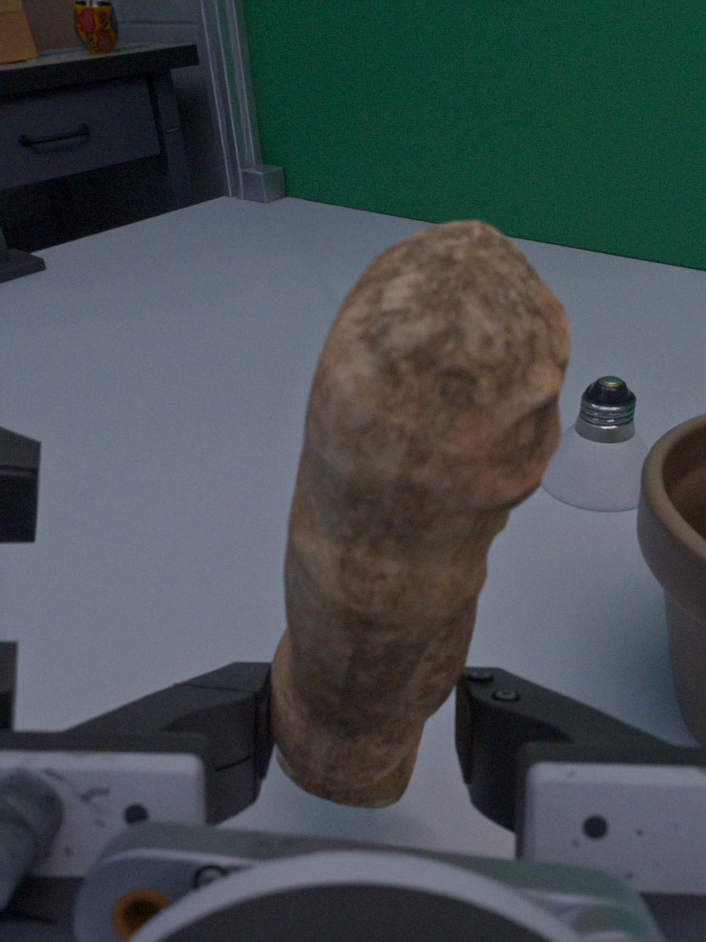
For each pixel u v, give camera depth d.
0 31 1.437
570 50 0.642
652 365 0.509
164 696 0.140
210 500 0.412
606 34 0.617
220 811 0.138
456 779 0.263
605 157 0.661
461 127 0.744
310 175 0.912
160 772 0.088
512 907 0.062
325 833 0.249
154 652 0.322
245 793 0.142
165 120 1.670
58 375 0.558
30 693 0.308
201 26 0.870
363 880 0.061
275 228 0.841
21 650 0.328
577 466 0.384
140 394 0.524
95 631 0.334
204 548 0.378
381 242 0.773
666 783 0.087
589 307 0.598
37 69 1.410
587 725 0.128
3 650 0.104
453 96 0.735
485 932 0.057
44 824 0.084
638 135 0.635
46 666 0.319
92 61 1.474
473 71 0.710
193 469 0.439
